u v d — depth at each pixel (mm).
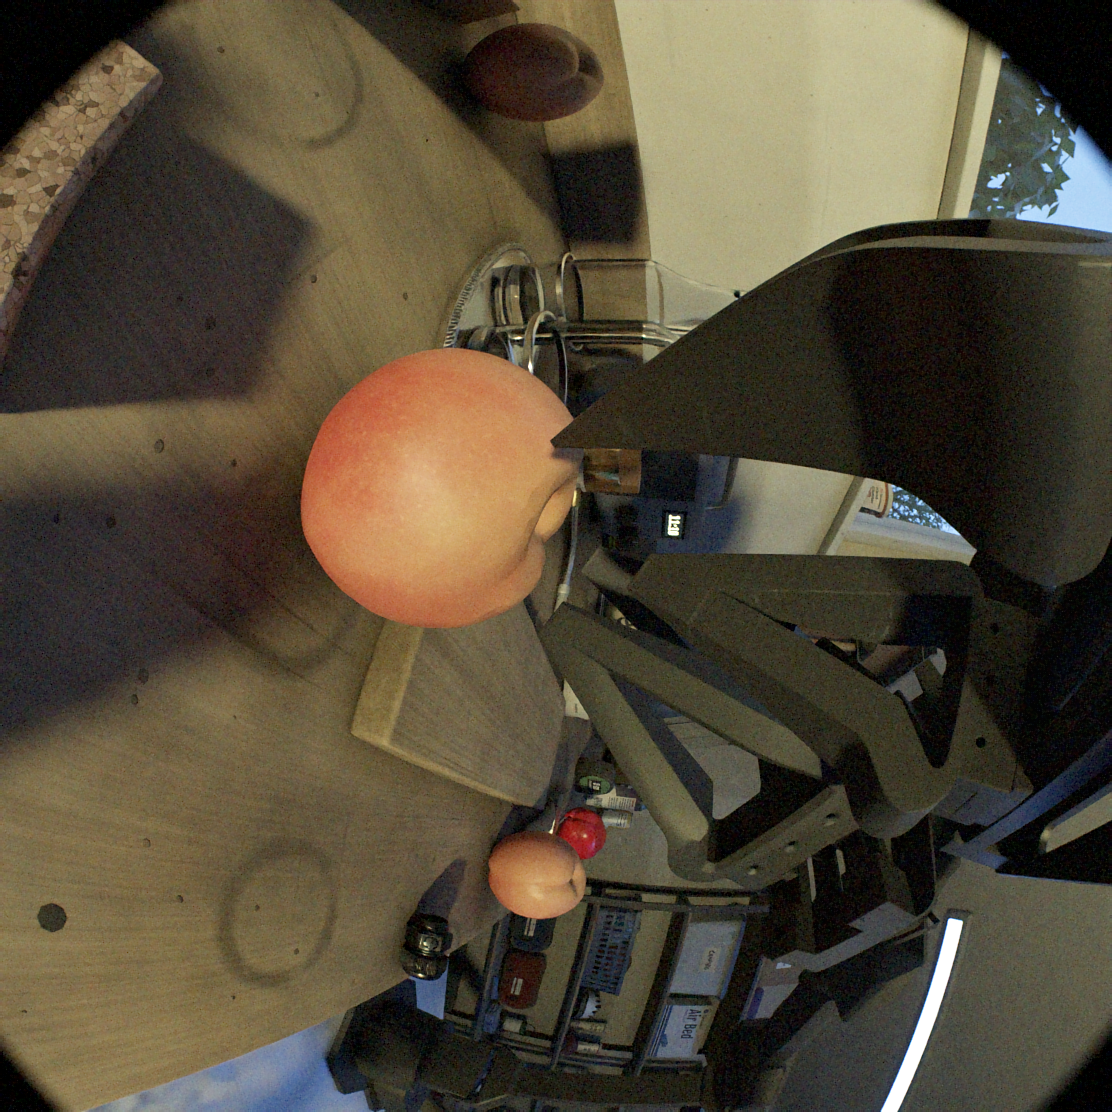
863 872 64
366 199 97
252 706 102
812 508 686
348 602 147
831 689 60
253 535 100
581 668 102
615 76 158
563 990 1783
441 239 153
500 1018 1567
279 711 114
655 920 1929
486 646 232
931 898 52
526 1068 264
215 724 88
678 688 89
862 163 166
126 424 52
